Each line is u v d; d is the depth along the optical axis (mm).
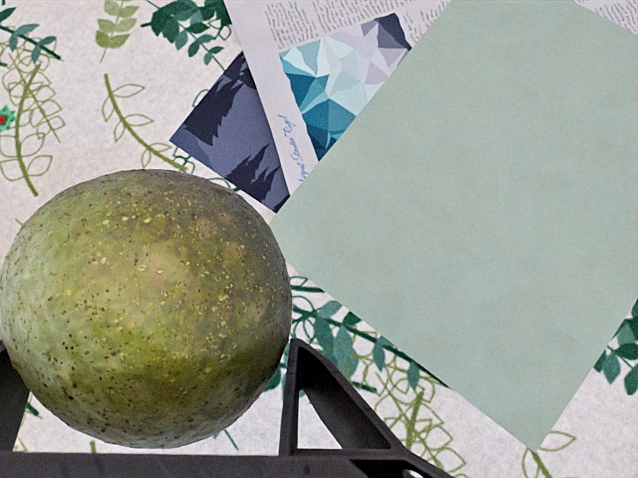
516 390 325
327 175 369
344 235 359
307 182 368
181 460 78
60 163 398
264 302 124
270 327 127
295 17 410
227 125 392
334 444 328
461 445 321
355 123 379
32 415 350
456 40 390
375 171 370
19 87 419
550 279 340
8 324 116
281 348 137
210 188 133
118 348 106
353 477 75
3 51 430
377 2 406
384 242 356
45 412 350
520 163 360
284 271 140
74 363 107
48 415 349
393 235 357
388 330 342
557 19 387
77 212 116
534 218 350
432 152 369
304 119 385
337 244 358
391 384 334
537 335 332
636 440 312
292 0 414
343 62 395
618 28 380
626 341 327
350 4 408
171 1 427
